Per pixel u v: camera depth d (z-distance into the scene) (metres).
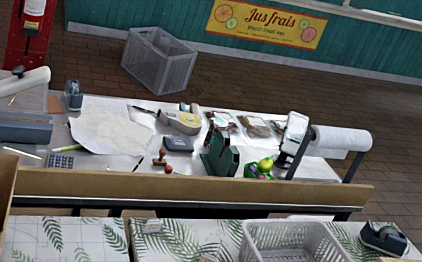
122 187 1.332
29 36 3.187
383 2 5.408
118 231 1.206
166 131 1.775
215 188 1.429
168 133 1.766
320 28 5.328
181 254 1.192
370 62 5.764
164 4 4.705
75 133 1.583
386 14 5.629
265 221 1.244
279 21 5.140
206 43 5.034
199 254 1.208
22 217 1.162
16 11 3.075
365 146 1.602
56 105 1.728
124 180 1.322
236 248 1.266
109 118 1.747
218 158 1.588
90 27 4.605
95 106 1.802
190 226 1.297
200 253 1.212
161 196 1.386
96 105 1.812
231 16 4.951
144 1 4.633
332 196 1.590
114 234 1.193
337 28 5.399
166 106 1.966
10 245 1.074
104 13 4.581
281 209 1.552
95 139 1.594
